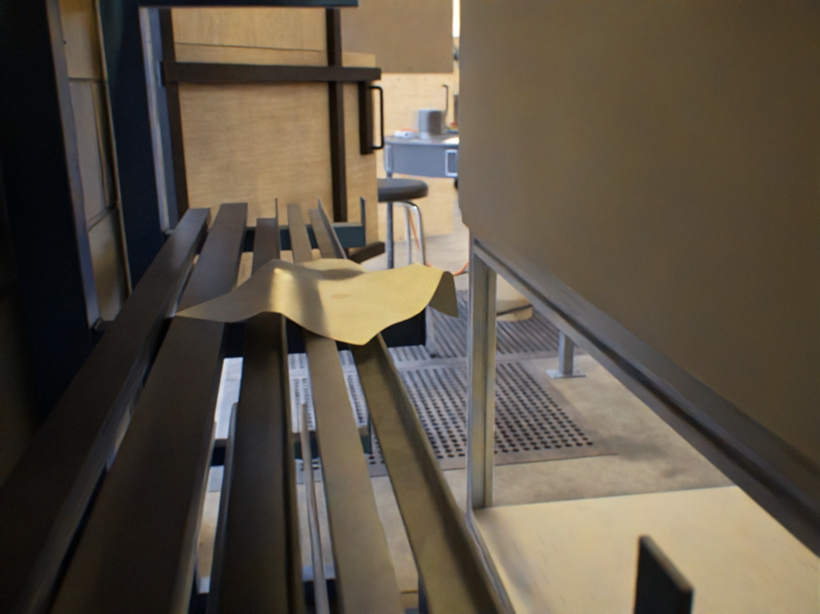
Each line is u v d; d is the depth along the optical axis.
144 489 0.424
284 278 0.820
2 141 0.719
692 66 0.531
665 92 0.571
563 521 1.380
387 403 0.584
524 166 0.929
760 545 1.299
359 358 0.682
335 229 1.352
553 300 0.898
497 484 1.979
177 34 1.656
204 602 1.499
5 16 0.692
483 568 0.348
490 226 1.107
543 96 0.846
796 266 0.432
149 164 1.268
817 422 0.421
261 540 0.410
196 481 0.441
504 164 1.017
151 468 0.447
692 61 0.531
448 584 0.371
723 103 0.496
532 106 0.887
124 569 0.353
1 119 0.714
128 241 1.296
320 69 2.106
